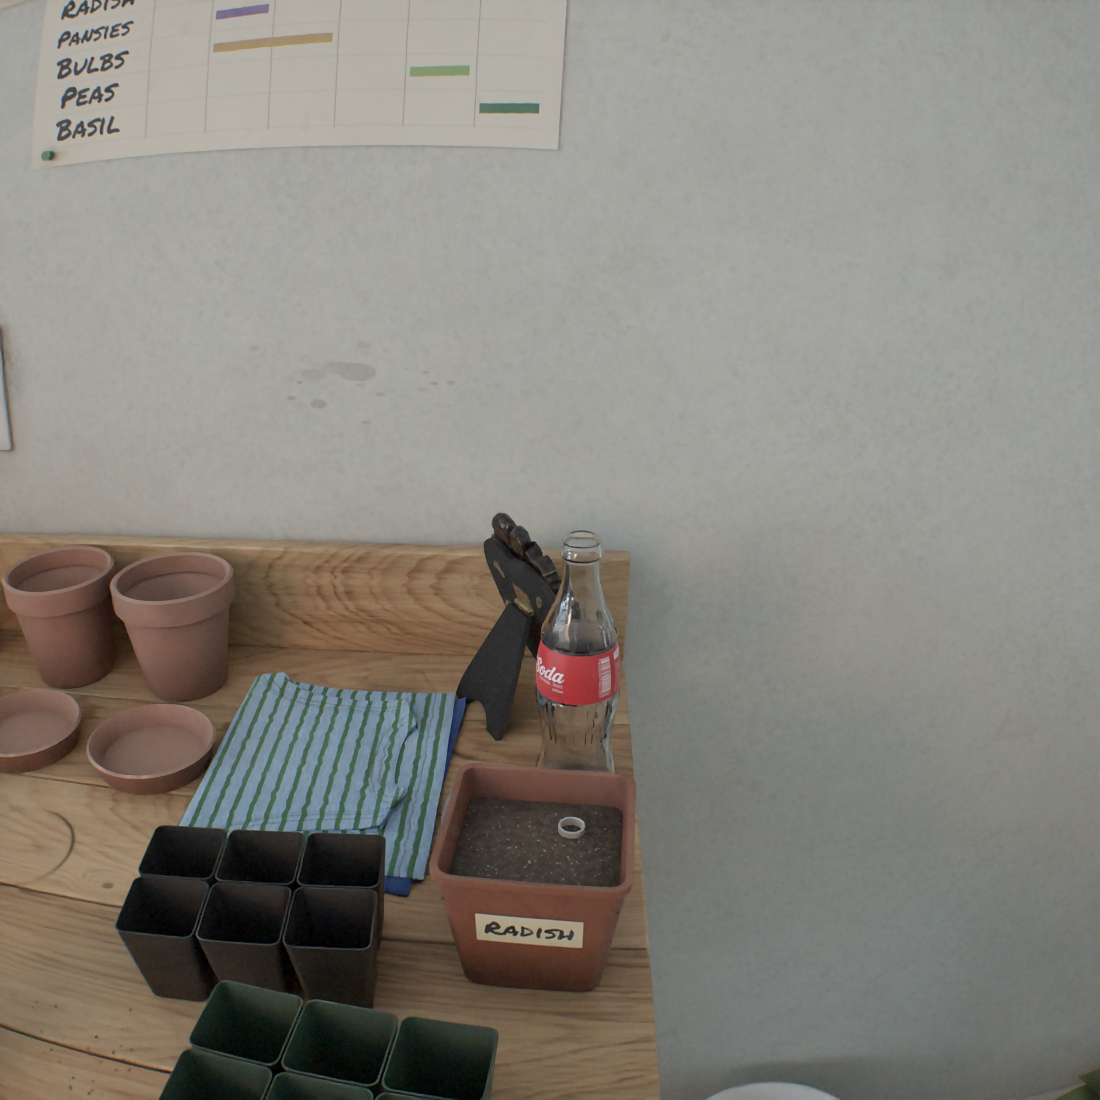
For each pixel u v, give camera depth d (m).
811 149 0.645
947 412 0.723
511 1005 0.442
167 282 0.684
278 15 0.602
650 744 0.846
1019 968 0.984
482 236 0.674
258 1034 0.385
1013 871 0.917
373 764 0.616
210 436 0.735
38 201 0.653
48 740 0.615
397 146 0.647
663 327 0.701
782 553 0.772
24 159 0.637
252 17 0.602
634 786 0.479
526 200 0.664
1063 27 0.588
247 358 0.710
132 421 0.729
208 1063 0.338
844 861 0.904
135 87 0.619
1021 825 0.891
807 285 0.686
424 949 0.475
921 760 0.855
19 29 0.588
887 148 0.642
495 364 0.713
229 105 0.629
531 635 0.709
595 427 0.732
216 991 0.371
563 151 0.649
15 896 0.471
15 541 0.736
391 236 0.674
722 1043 1.019
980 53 0.606
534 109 0.636
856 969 0.970
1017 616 0.795
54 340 0.700
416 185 0.659
